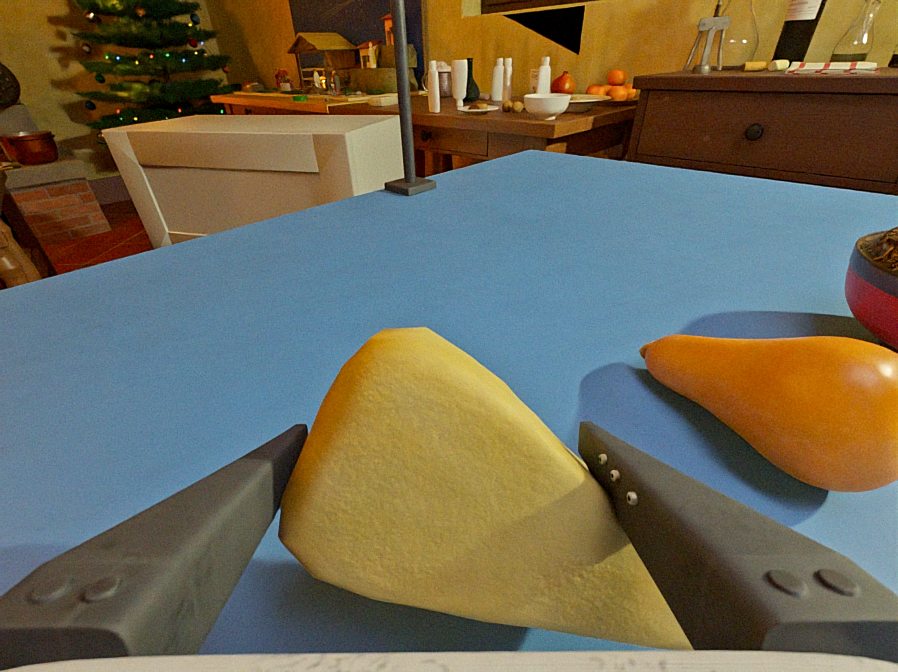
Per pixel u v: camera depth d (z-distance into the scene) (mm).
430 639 145
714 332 297
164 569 64
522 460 99
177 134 1069
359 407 98
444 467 99
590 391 249
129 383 269
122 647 55
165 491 199
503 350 287
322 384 262
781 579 60
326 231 502
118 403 253
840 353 168
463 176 714
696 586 69
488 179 691
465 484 99
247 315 338
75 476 209
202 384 266
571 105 1146
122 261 442
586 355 279
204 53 2778
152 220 1260
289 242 474
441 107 1410
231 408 247
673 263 396
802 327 299
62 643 55
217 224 1201
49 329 329
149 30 2569
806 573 62
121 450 222
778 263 389
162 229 1268
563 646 142
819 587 59
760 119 879
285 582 163
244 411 244
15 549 177
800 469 174
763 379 184
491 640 144
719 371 206
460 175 721
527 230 483
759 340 206
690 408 235
